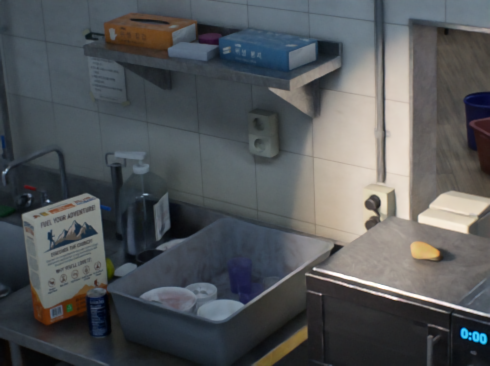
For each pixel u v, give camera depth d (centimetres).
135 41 341.5
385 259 292.9
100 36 375.0
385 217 327.5
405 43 311.2
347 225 341.6
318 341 293.3
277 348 316.0
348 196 338.1
